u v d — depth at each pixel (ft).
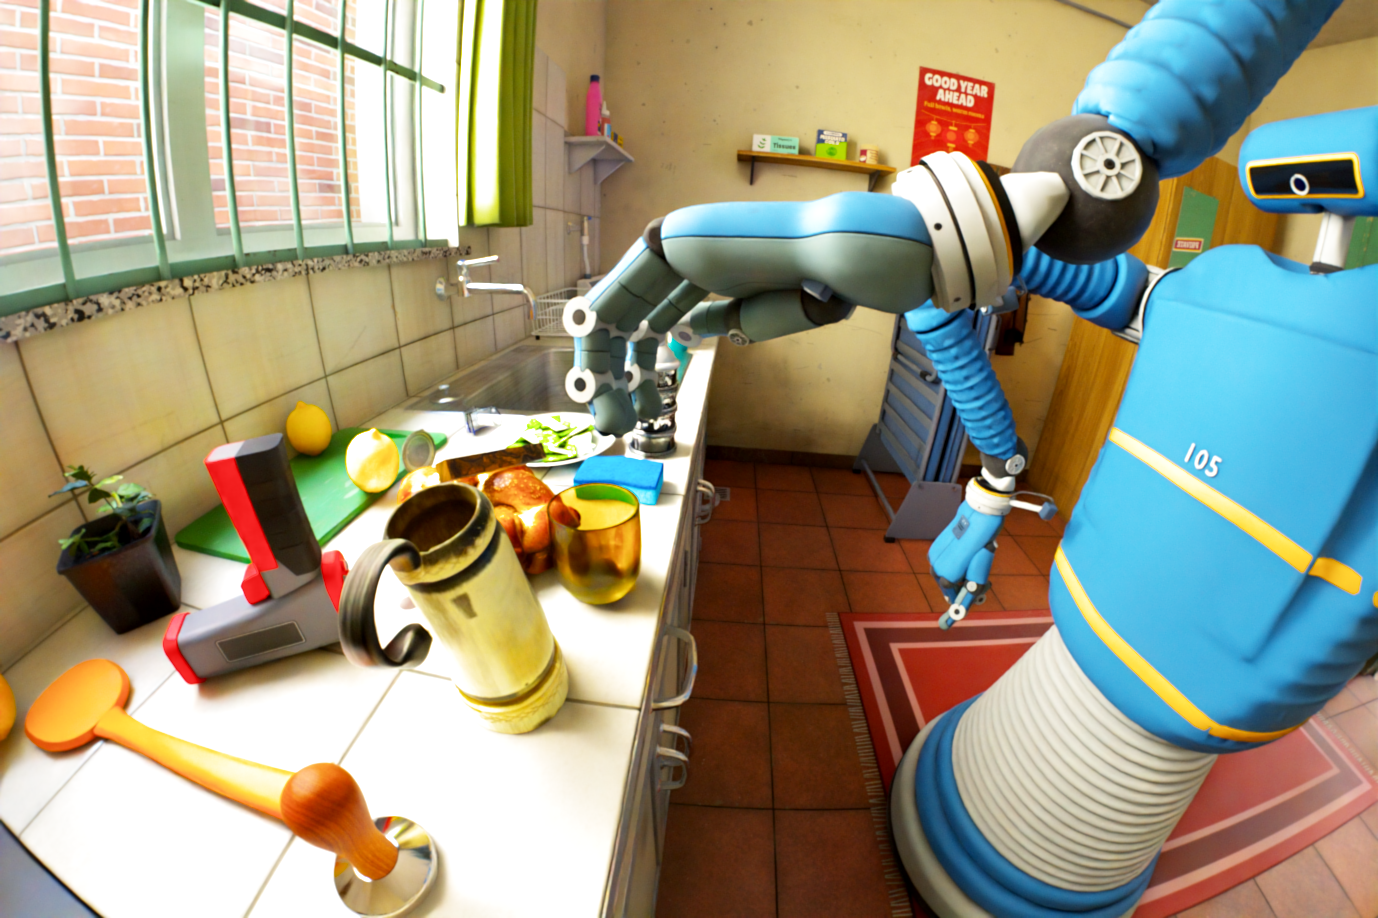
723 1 5.245
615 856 0.684
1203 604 1.316
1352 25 2.455
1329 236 0.968
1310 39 0.382
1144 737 1.556
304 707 0.832
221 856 0.502
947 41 5.273
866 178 6.266
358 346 2.273
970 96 5.594
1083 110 0.604
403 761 0.781
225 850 0.514
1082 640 1.817
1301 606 0.978
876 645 4.500
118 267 1.093
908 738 3.509
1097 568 1.878
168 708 0.712
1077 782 1.735
